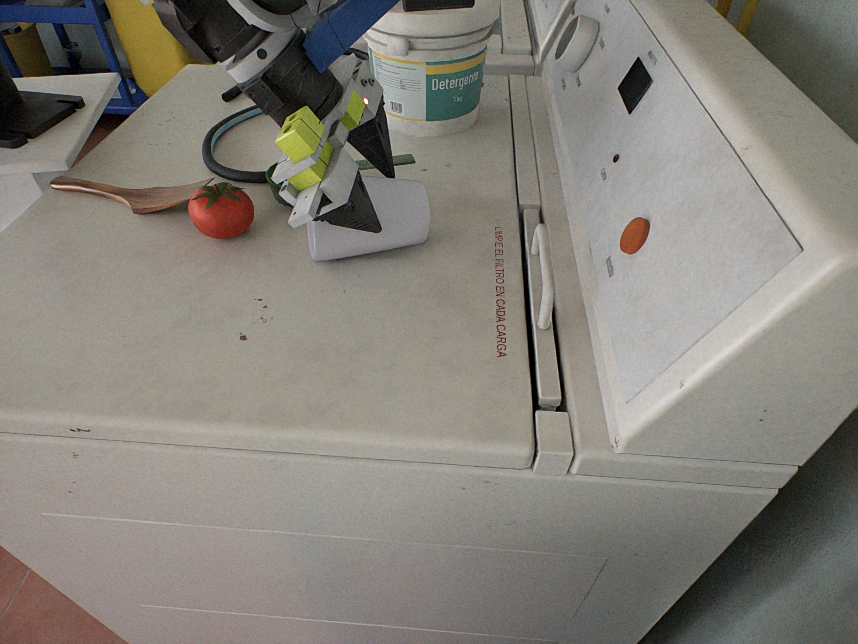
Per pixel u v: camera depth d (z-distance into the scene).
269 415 0.377
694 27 0.461
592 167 0.516
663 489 0.379
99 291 0.469
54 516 0.488
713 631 0.673
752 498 0.379
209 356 0.416
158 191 0.568
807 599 0.505
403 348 0.423
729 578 0.643
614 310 0.395
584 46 0.623
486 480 0.389
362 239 0.468
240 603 0.625
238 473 0.409
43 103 0.678
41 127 0.639
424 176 0.614
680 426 0.327
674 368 0.316
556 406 0.396
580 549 0.457
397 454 0.373
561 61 0.644
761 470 0.354
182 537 0.500
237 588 0.586
